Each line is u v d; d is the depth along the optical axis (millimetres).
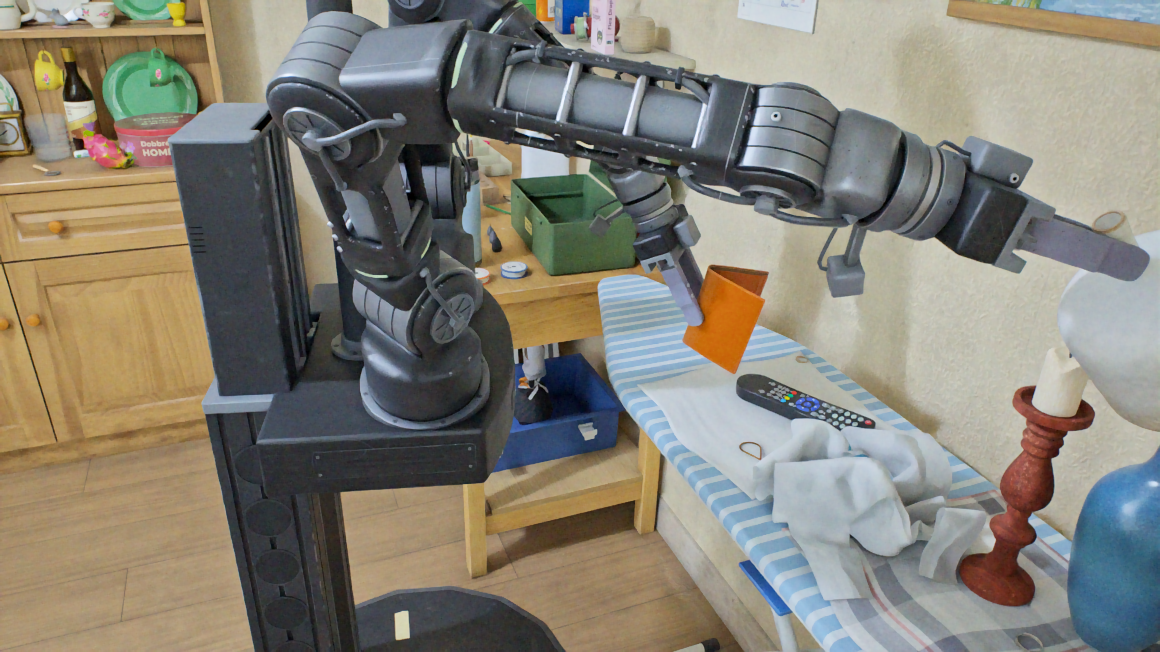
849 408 1228
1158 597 742
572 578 2118
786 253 1561
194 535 2228
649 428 1180
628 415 2407
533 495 2104
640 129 549
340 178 661
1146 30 871
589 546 2227
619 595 2068
